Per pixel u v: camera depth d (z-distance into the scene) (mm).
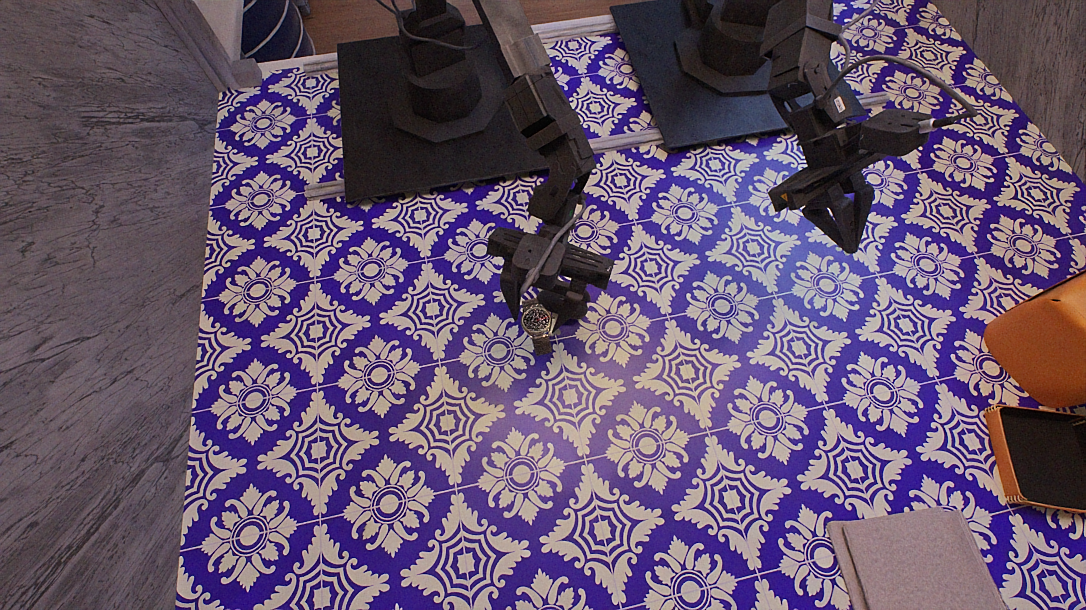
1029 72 952
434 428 707
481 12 542
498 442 699
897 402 727
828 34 553
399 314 782
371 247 834
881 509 665
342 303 790
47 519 473
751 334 771
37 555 457
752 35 904
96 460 540
